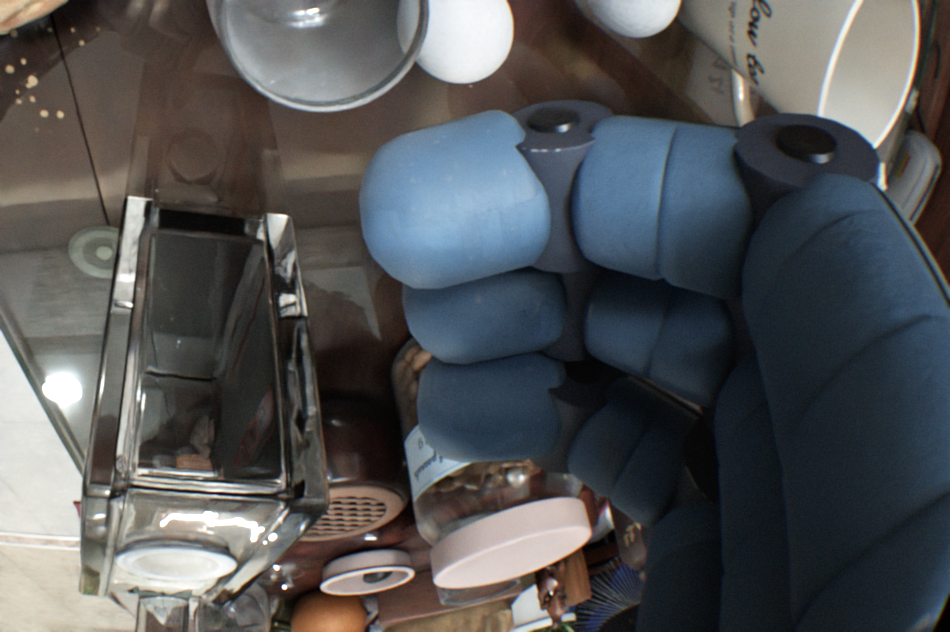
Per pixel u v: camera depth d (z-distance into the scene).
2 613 3.661
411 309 0.056
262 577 0.459
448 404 0.055
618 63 0.202
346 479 0.322
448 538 0.238
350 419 0.345
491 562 0.230
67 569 2.549
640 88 0.207
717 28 0.134
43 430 1.569
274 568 0.438
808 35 0.084
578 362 0.051
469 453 0.055
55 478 1.787
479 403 0.053
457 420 0.054
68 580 2.704
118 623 3.452
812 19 0.080
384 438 0.336
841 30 0.068
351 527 0.369
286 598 0.514
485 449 0.053
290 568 0.437
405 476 0.332
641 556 0.364
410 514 0.385
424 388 0.060
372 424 0.342
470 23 0.160
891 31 0.063
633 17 0.144
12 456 1.710
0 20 0.194
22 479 1.824
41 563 2.524
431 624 0.415
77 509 1.933
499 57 0.166
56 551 2.353
